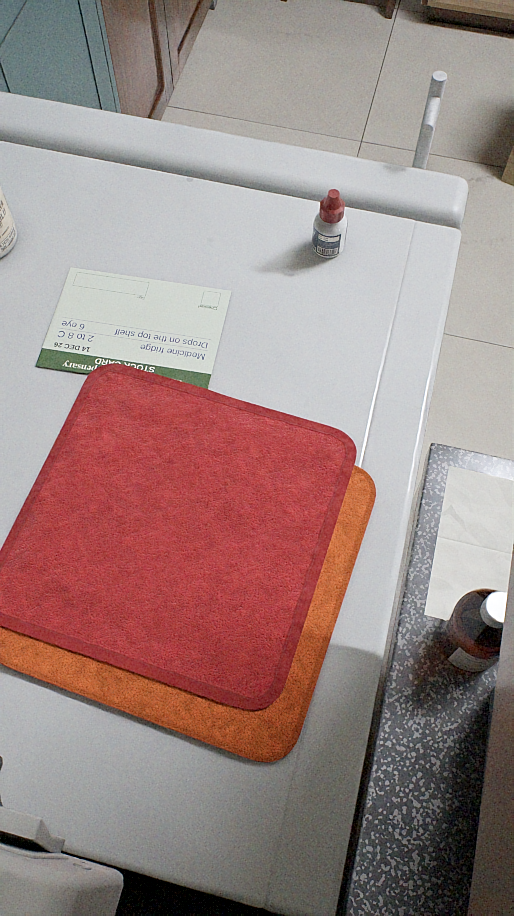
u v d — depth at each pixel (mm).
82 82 1558
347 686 485
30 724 475
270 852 445
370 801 734
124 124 696
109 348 589
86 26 1514
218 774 463
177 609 499
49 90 1432
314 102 2409
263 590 505
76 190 658
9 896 212
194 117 2379
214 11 2588
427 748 754
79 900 222
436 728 762
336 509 529
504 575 827
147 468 542
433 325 600
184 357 585
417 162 719
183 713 474
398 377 580
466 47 2515
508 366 2003
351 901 699
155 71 2126
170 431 554
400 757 751
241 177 675
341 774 463
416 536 846
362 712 478
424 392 574
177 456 546
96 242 634
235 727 471
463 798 735
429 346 592
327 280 618
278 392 574
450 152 2319
